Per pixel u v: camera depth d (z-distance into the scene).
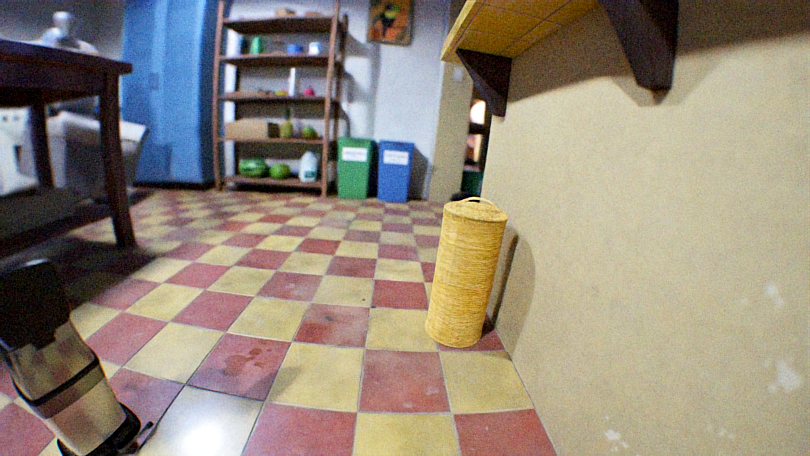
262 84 2.343
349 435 0.456
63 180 1.102
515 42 0.664
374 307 0.889
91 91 0.723
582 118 0.470
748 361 0.162
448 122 2.388
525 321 0.651
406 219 1.953
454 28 0.692
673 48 0.248
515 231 0.758
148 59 1.781
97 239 1.046
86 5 1.634
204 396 0.467
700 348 0.219
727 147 0.201
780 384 0.126
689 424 0.207
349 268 1.141
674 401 0.235
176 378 0.487
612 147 0.393
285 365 0.602
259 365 0.584
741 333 0.176
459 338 0.728
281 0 2.078
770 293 0.153
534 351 0.589
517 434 0.477
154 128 1.987
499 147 0.909
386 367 0.643
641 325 0.313
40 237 0.588
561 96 0.539
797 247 0.131
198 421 0.410
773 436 0.116
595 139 0.435
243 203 1.974
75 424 0.236
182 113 1.978
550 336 0.535
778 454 0.105
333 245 1.362
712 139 0.219
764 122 0.156
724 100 0.197
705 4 0.190
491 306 0.884
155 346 0.554
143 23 1.821
